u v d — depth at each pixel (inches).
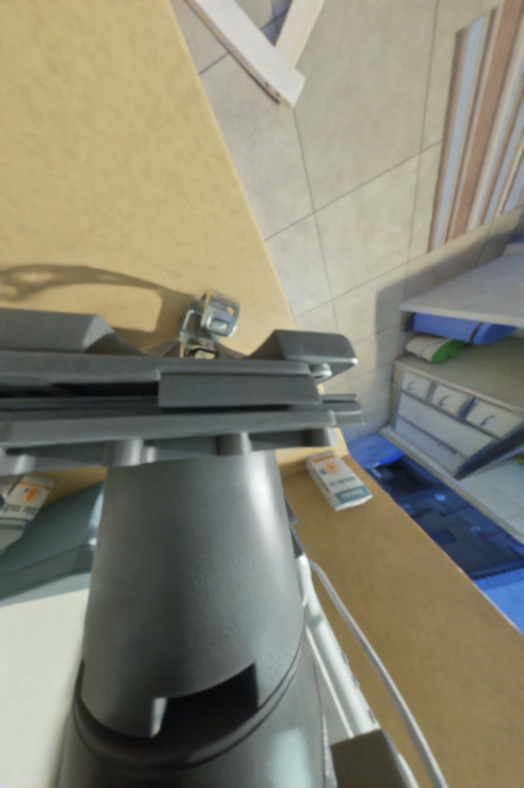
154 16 2.65
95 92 2.94
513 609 91.92
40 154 3.21
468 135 24.94
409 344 51.29
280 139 21.77
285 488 18.66
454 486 68.98
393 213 29.49
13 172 3.28
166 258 4.59
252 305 5.89
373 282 36.97
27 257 4.05
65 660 10.77
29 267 4.16
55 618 11.41
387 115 22.30
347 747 2.11
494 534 102.28
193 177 3.78
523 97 23.62
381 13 17.79
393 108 22.02
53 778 8.59
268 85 18.52
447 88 21.87
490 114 24.03
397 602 11.24
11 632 10.01
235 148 21.50
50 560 8.62
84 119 3.08
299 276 33.03
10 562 9.58
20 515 8.13
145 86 3.00
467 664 9.15
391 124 22.87
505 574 91.90
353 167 24.79
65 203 3.65
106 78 2.88
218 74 18.11
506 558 102.77
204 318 3.91
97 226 3.95
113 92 2.97
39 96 2.87
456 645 9.59
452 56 20.39
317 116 21.20
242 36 16.53
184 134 3.40
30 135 3.07
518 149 27.18
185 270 4.85
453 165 26.81
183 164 3.63
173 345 4.24
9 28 2.51
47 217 3.72
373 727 5.17
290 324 6.68
